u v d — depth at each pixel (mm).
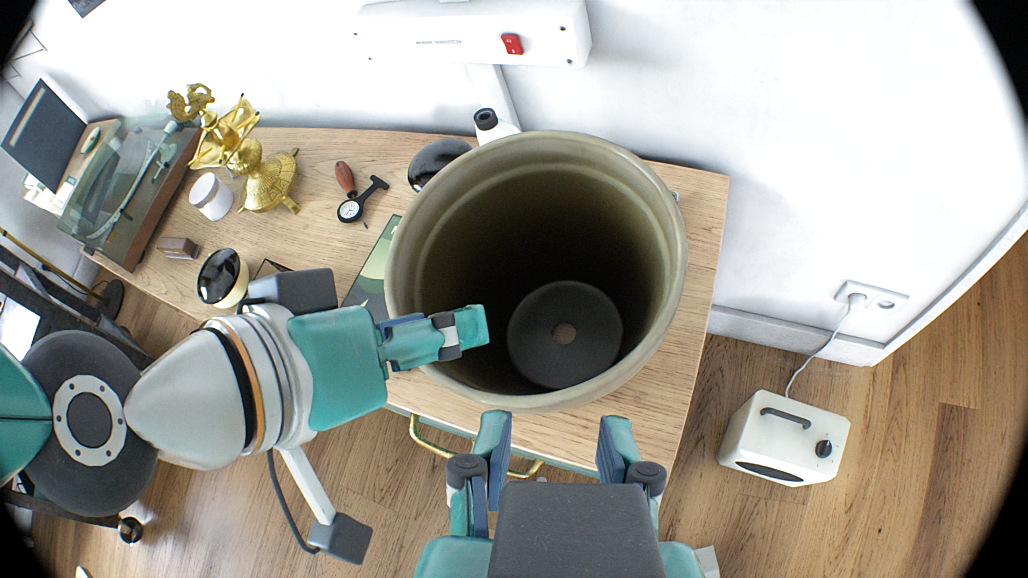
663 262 412
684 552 103
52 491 97
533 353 571
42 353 108
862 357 948
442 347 275
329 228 744
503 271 564
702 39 461
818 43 390
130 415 124
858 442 924
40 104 969
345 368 213
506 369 543
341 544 211
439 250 483
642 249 463
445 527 1096
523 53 517
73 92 1062
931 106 364
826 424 759
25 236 1461
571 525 88
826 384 1010
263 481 1250
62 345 116
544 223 534
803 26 382
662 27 468
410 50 565
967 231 479
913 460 847
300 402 193
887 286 701
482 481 160
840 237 655
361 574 1080
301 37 658
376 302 647
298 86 788
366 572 1080
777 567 861
